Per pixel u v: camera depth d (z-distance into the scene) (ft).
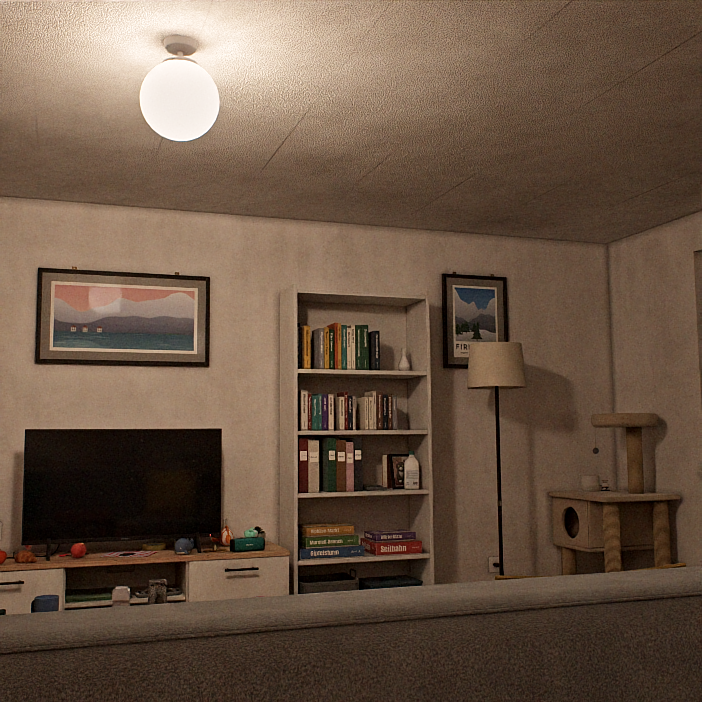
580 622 4.358
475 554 16.952
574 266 18.402
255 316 15.970
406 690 3.998
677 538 16.402
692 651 4.552
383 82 10.133
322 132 11.768
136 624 3.781
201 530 14.523
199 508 14.549
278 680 3.804
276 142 12.149
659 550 16.141
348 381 16.350
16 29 8.755
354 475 15.288
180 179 13.834
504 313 17.634
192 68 8.753
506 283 17.718
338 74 9.900
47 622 3.816
